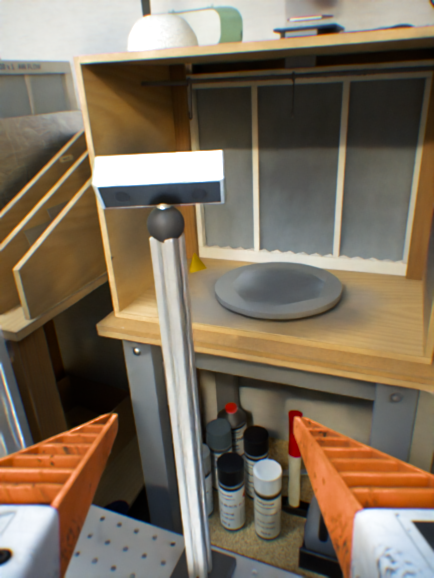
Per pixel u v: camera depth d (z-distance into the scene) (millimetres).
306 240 1033
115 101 802
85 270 891
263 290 896
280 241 1056
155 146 944
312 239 1027
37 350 799
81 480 112
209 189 316
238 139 1000
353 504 98
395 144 890
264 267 1004
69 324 1664
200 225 1103
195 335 817
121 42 1174
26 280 751
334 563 1018
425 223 903
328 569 1033
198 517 451
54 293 817
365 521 92
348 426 1404
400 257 978
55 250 807
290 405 1452
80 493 111
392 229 961
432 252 761
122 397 1473
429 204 886
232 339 798
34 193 925
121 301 889
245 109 965
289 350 757
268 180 1004
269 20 1032
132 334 850
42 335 806
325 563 1029
